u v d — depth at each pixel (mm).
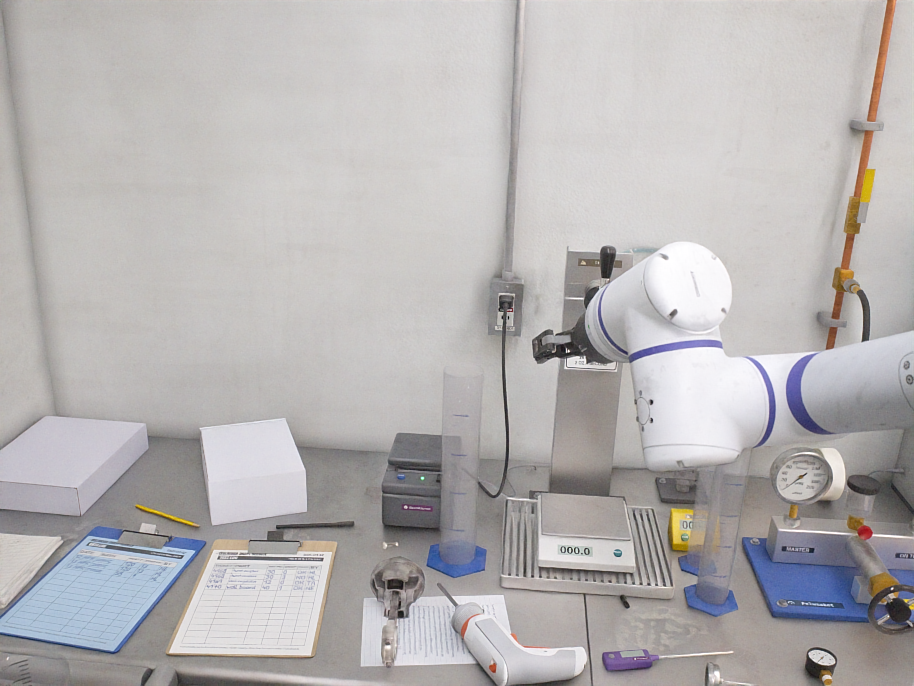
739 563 1541
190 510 1658
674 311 859
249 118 1693
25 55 1686
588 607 1408
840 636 1350
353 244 1765
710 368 859
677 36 1576
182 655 1263
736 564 1538
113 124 1720
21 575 1419
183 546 1533
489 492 1750
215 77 1671
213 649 1275
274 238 1774
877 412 745
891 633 1327
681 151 1647
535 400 1851
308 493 1737
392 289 1791
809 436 899
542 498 1620
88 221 1795
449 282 1776
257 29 1633
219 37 1644
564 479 1689
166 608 1368
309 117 1683
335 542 1563
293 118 1686
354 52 1634
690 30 1570
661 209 1688
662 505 1733
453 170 1696
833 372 792
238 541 1555
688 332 860
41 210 1795
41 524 1589
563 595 1438
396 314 1809
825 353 831
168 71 1674
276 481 1622
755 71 1585
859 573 1495
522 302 1730
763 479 1851
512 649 1221
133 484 1746
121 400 1936
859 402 759
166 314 1853
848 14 1537
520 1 1553
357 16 1611
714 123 1624
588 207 1699
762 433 874
